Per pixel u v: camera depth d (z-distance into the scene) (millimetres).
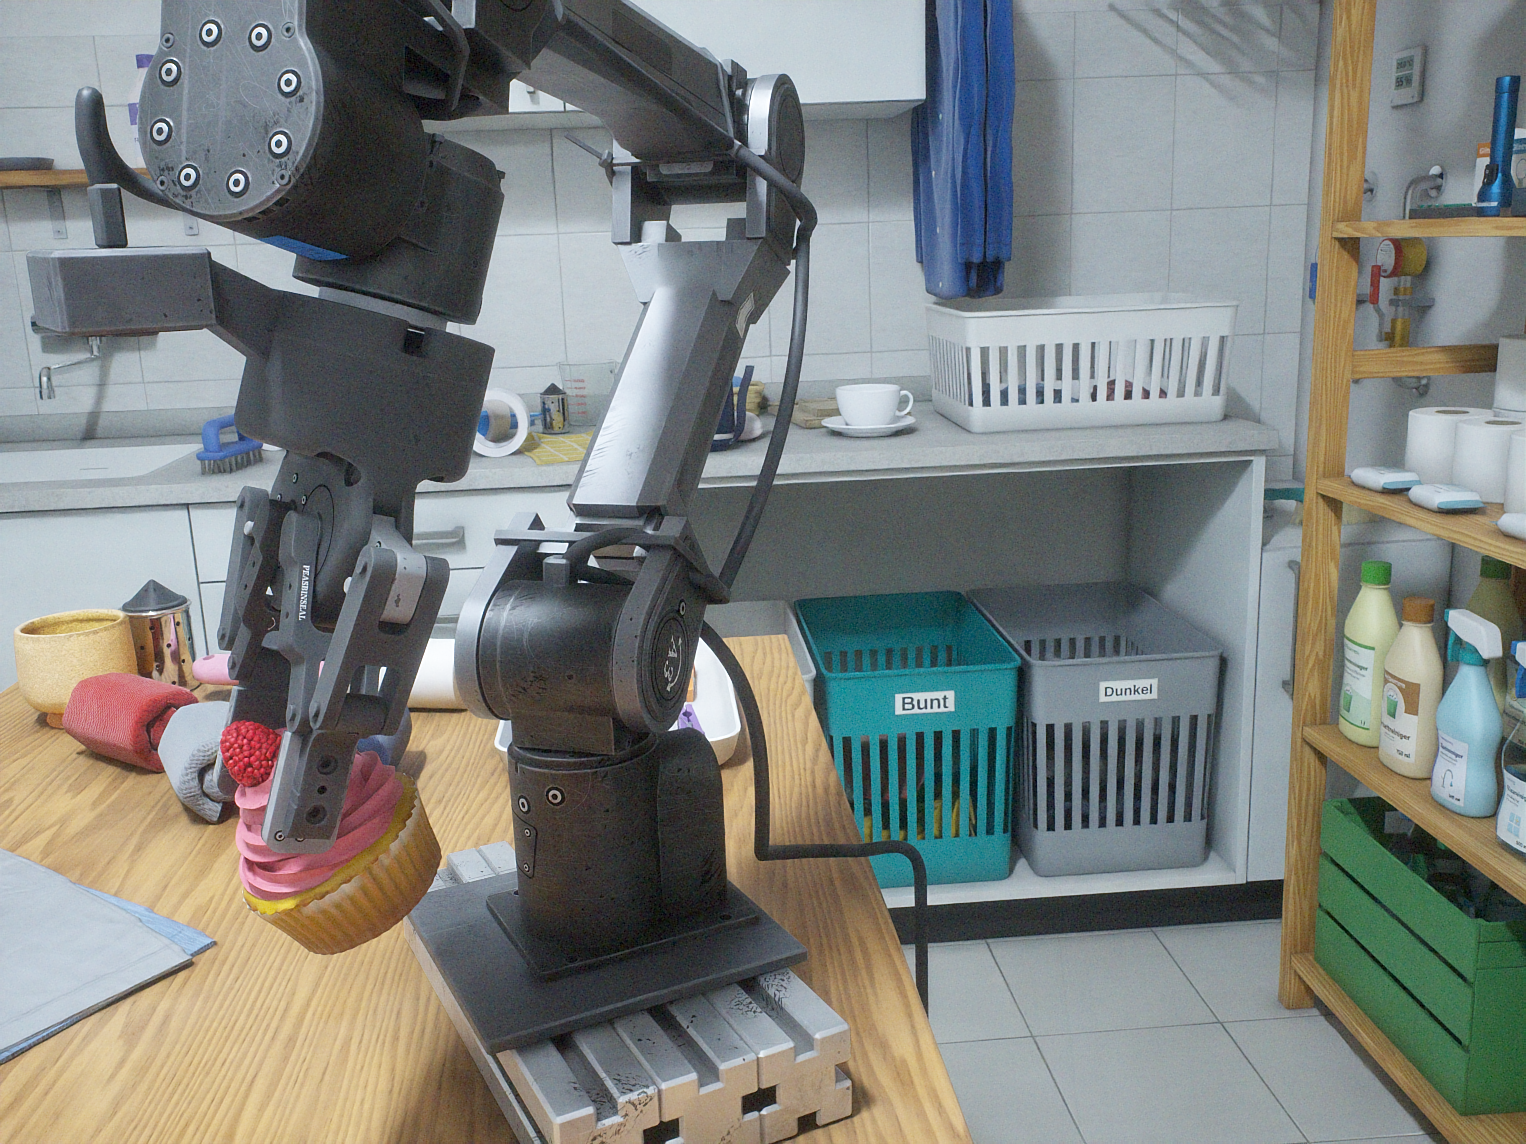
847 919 708
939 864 2432
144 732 932
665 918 607
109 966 682
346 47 386
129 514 2153
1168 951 2445
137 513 2153
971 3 2175
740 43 2304
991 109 2216
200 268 405
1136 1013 2258
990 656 2553
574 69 538
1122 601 2855
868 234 2736
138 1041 625
